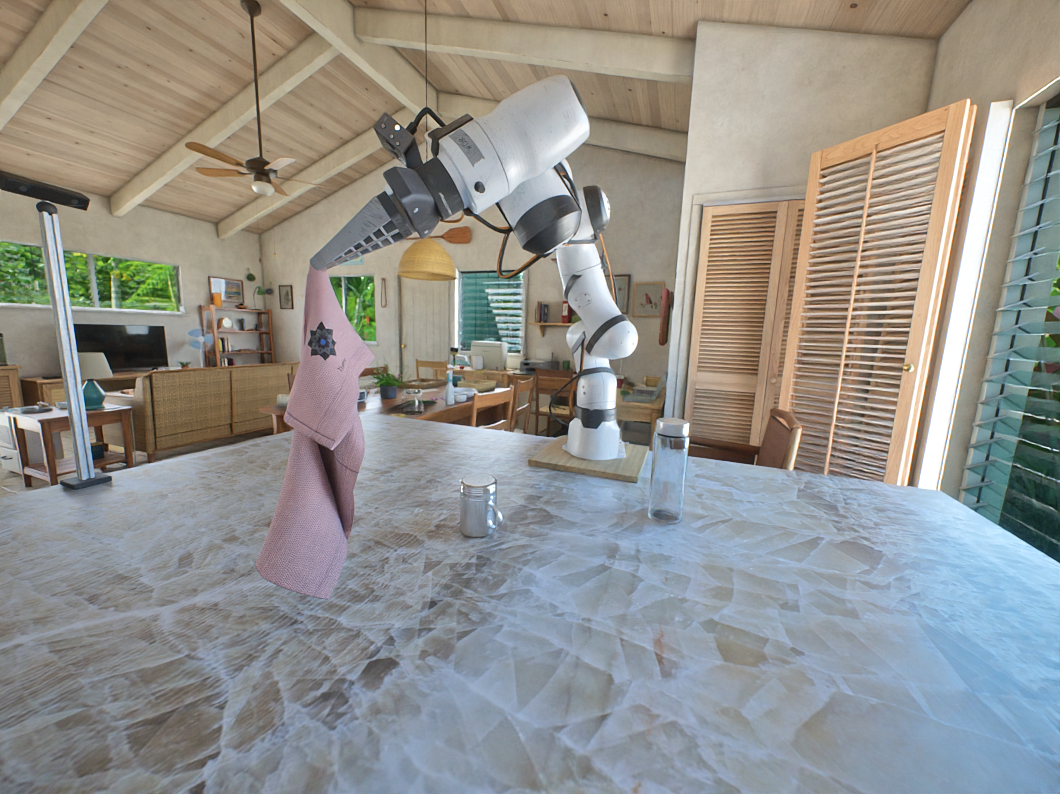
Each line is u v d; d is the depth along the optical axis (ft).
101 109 12.155
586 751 1.114
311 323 1.468
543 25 9.077
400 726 1.167
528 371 15.560
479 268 17.204
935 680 1.389
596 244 15.267
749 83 7.367
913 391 5.234
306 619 1.580
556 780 1.039
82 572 1.826
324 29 10.200
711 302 7.941
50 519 2.296
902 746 1.156
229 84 12.369
